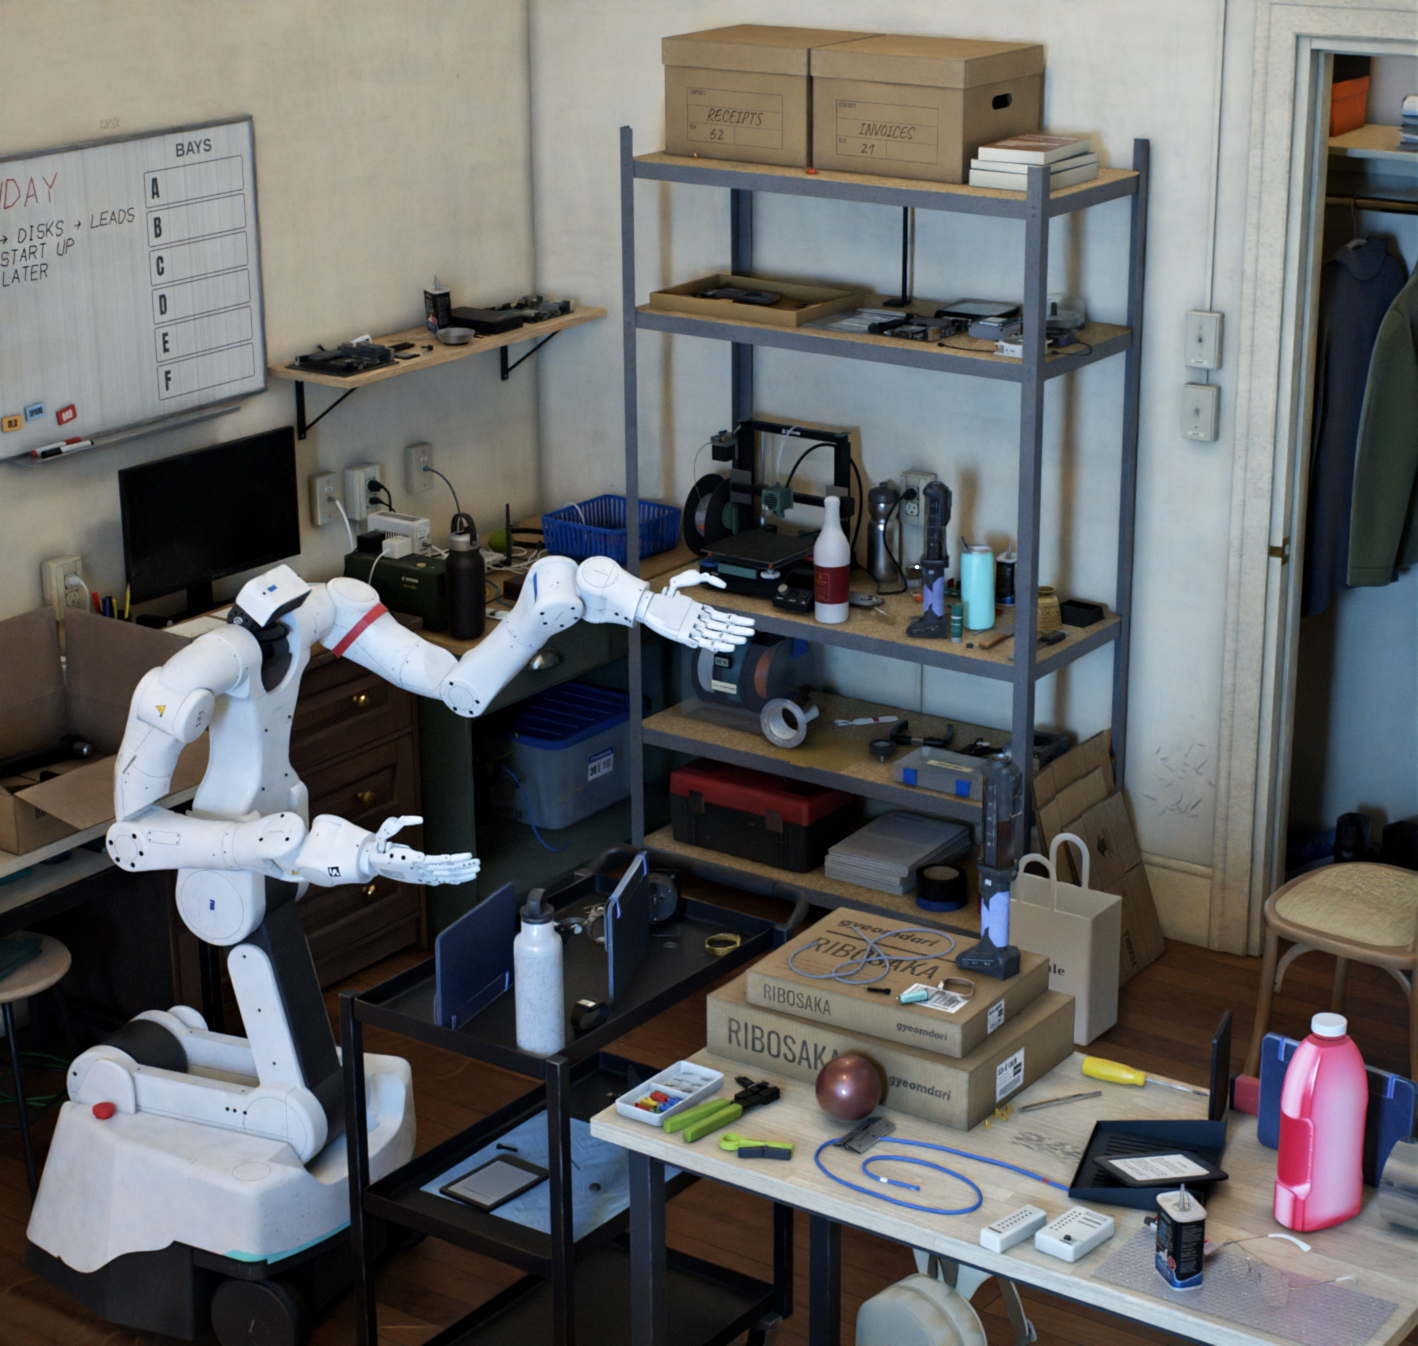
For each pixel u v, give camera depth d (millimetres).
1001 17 6462
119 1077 5193
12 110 5962
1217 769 6631
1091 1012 6283
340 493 6982
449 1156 4882
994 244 6626
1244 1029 6363
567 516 7279
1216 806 6654
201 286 6470
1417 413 6403
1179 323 6407
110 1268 5144
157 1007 6192
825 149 6379
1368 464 6423
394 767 6605
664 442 7331
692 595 6833
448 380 7229
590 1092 5107
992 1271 4084
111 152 6185
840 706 7116
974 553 6508
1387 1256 3988
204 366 6522
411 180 6984
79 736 5867
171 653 5702
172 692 4721
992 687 6950
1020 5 6427
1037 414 6130
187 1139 5114
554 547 7248
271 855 4689
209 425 6584
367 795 6493
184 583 6409
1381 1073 4116
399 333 7032
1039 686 6872
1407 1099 4096
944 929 6625
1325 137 6204
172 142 6321
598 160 7216
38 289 6090
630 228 6610
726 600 6794
